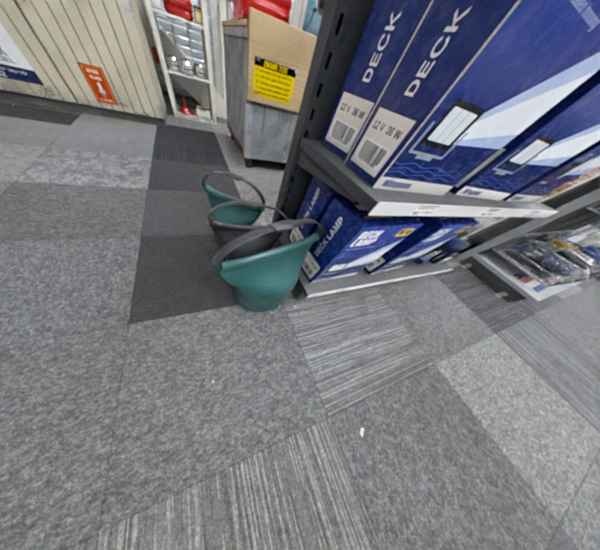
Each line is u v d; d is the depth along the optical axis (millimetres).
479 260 1204
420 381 660
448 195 452
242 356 578
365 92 352
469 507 470
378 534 406
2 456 360
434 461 516
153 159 1255
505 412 658
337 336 700
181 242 827
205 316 633
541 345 934
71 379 454
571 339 1024
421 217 545
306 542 377
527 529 468
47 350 479
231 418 476
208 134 1831
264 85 1054
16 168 891
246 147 1352
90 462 380
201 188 1156
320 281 695
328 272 618
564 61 228
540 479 547
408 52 265
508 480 527
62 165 987
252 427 474
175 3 1393
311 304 770
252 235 336
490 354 817
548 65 228
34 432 388
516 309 1090
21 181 844
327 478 445
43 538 317
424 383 658
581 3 183
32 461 365
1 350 459
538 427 650
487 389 701
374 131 336
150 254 747
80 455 383
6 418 392
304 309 745
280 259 487
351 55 378
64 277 609
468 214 462
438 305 952
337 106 416
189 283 702
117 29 1170
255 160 1670
